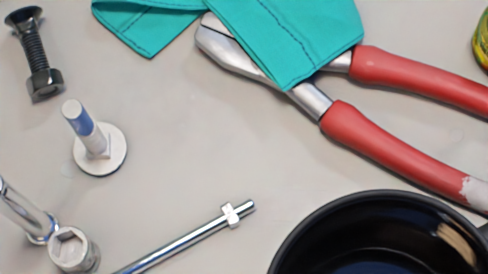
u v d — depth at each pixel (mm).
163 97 491
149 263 467
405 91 493
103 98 490
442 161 486
